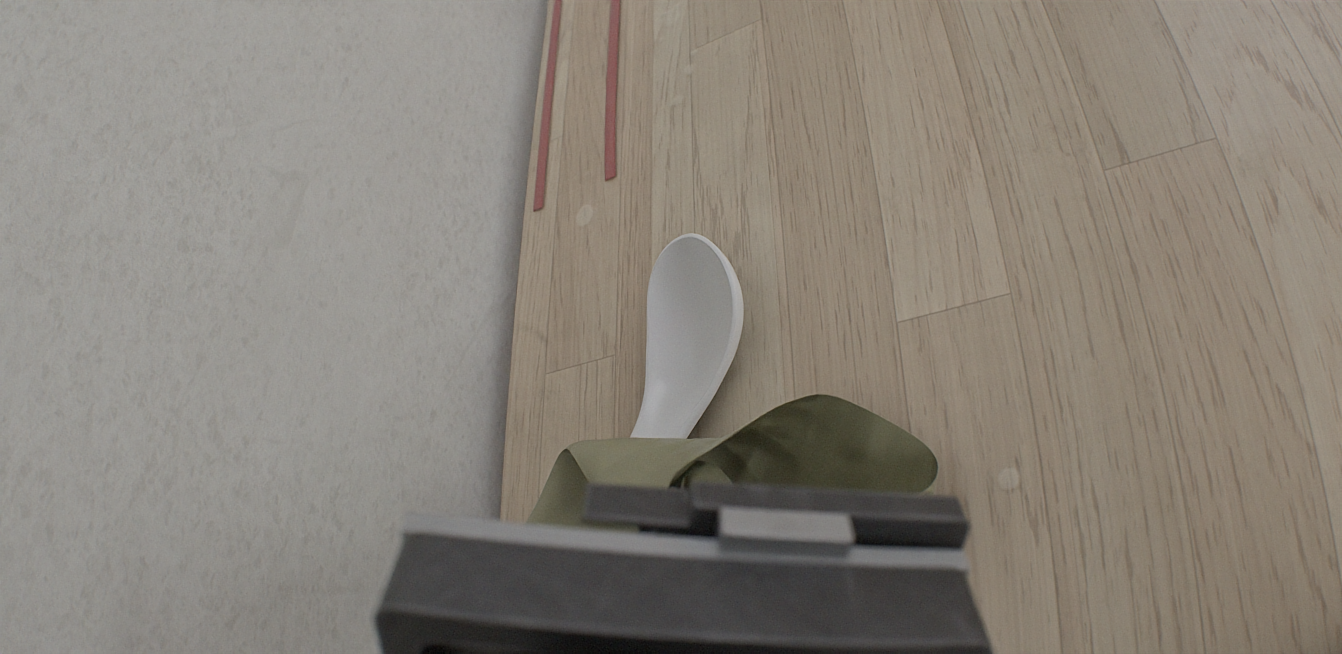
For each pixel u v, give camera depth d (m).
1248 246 0.208
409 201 0.385
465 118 0.434
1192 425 0.204
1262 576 0.178
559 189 0.413
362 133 0.368
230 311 0.290
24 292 0.220
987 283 0.259
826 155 0.318
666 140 0.378
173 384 0.262
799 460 0.269
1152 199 0.232
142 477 0.244
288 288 0.315
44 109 0.234
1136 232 0.232
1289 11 0.216
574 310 0.374
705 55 0.383
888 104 0.308
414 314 0.372
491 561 0.125
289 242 0.320
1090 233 0.242
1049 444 0.229
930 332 0.266
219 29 0.307
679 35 0.401
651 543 0.133
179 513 0.252
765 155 0.338
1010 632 0.216
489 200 0.435
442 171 0.409
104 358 0.241
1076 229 0.246
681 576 0.126
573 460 0.299
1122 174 0.241
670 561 0.129
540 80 0.462
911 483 0.244
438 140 0.412
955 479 0.244
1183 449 0.204
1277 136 0.210
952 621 0.120
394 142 0.384
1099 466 0.218
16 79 0.225
